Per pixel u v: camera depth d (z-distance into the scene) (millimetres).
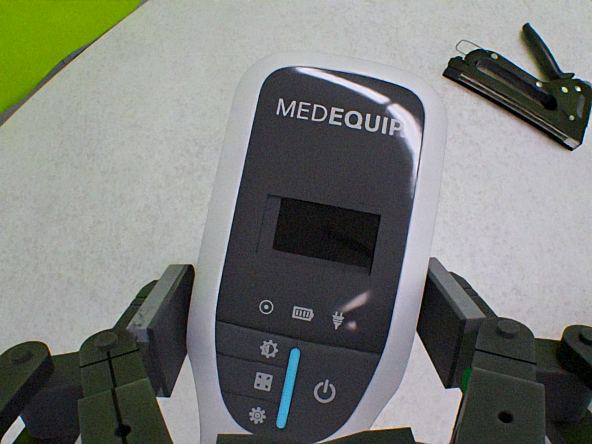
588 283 324
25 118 393
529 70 395
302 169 96
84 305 332
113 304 332
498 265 333
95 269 341
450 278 96
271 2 427
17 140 385
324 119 96
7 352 67
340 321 92
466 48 404
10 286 338
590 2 434
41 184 368
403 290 92
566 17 423
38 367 63
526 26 395
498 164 361
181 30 419
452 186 356
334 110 97
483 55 378
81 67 410
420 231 94
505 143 368
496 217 346
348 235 96
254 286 94
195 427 301
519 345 66
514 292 325
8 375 60
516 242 338
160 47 412
